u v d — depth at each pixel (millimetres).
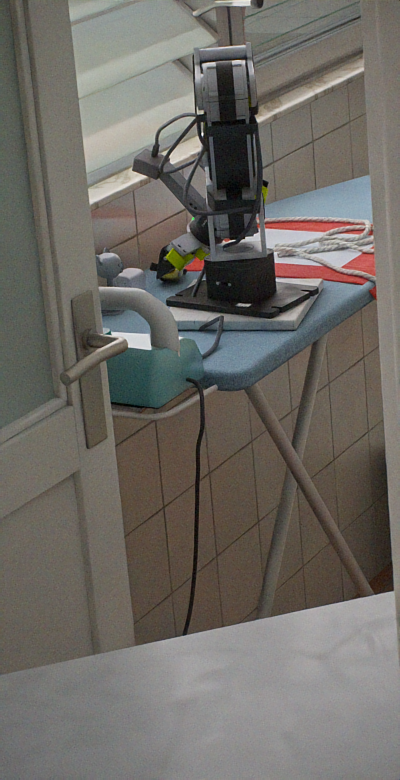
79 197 2404
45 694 1927
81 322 2425
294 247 3240
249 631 2014
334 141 3818
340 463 3970
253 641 1993
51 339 2407
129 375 2651
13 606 2397
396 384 1037
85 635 2531
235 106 2765
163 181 3060
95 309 2455
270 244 3272
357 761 1767
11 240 2330
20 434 2362
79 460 2461
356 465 4034
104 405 2493
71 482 2470
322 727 1826
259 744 1807
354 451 4020
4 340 2338
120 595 2568
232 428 3579
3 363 2341
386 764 1759
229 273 2915
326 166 3799
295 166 3692
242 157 2861
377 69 996
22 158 2332
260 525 3705
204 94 2776
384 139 995
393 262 1013
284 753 1789
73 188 2392
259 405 3096
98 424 2477
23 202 2342
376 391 4083
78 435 2453
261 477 3690
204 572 3540
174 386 2660
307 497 3279
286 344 2817
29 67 2307
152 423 3342
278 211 3460
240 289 2913
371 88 1001
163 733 1840
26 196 2345
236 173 2879
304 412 3369
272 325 2864
